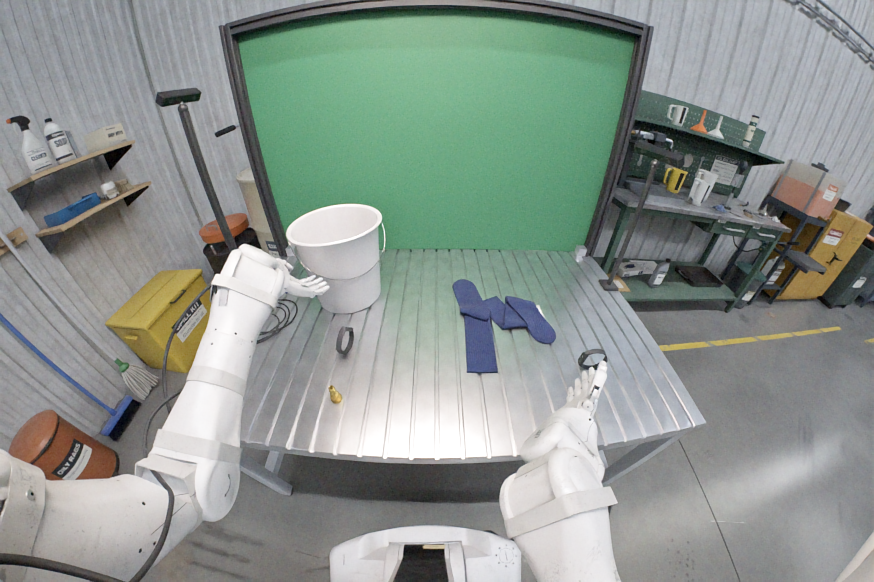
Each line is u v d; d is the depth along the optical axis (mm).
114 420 1005
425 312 839
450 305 864
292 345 726
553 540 200
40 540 54
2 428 509
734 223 1330
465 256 1095
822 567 448
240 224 1494
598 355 697
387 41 664
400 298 890
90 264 1055
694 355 1539
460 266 1037
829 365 1288
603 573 166
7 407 554
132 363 1336
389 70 720
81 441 747
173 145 1546
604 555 178
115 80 985
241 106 719
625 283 1898
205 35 1135
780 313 1835
